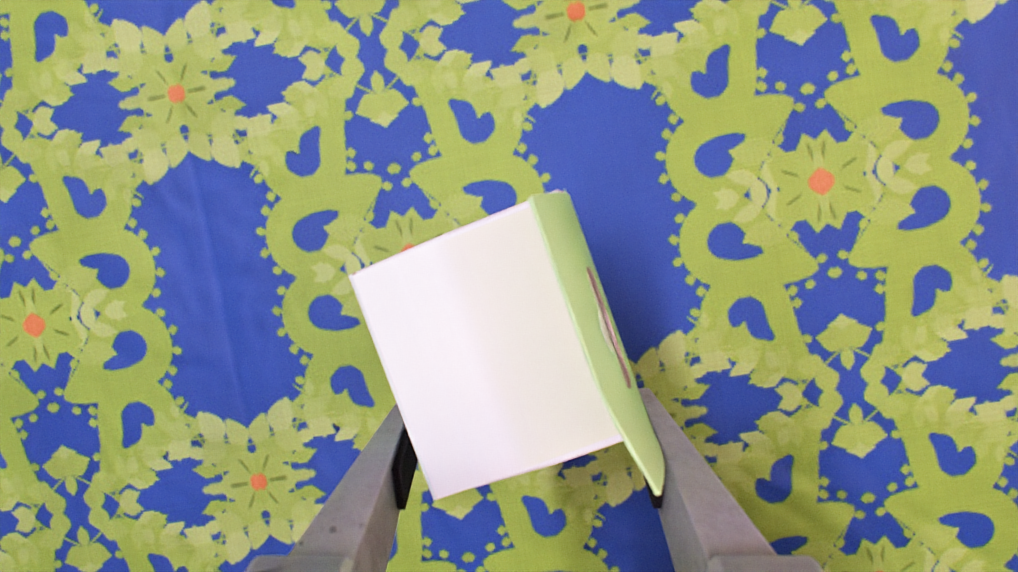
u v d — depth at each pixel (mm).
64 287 291
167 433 294
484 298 124
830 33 264
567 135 273
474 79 274
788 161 269
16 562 303
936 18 262
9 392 296
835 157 268
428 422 128
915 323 271
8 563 303
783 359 276
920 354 272
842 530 280
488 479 128
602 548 286
